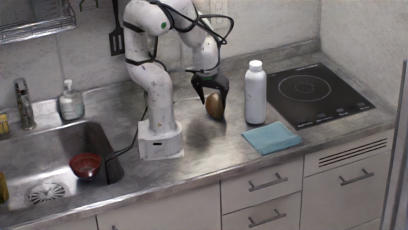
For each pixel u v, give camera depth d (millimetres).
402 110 723
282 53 2571
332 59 2566
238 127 2177
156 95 1942
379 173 2280
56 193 2205
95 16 2208
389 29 2147
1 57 2145
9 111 2235
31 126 2215
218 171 1972
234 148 2073
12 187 2231
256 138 2104
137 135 2161
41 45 2182
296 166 2096
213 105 2201
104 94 2351
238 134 2141
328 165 2153
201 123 2208
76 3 2158
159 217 1975
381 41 2211
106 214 1890
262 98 2133
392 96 2225
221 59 2490
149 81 1937
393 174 770
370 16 2238
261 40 2522
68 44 2219
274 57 2565
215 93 2223
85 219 1870
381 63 2243
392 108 2235
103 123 2232
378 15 2189
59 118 2274
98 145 2287
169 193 1930
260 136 2113
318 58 2585
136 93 2403
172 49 2389
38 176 2269
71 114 2246
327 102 2283
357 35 2349
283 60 2581
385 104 2262
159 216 1973
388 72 2215
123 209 1906
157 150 2022
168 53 2391
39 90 2260
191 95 2373
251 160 2007
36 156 2239
